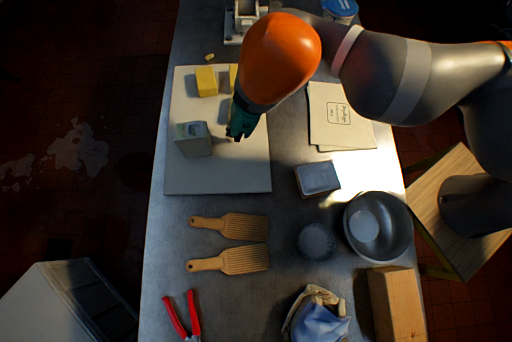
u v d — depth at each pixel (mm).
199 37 866
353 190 667
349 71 339
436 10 2157
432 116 300
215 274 596
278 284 586
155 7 2142
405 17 2105
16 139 1679
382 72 287
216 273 596
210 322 557
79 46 1990
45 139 1675
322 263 602
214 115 730
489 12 2128
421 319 476
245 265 591
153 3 2164
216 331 549
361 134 716
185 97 753
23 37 2062
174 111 736
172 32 2018
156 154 707
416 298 492
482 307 1267
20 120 1737
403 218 578
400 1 2188
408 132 1676
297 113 751
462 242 693
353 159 698
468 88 284
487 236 696
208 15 908
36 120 1734
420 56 273
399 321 476
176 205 656
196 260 594
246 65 340
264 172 668
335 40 360
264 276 593
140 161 1610
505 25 1982
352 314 558
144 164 1602
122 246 1421
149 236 628
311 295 510
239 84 405
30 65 1932
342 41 333
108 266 1380
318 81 794
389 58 281
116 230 1454
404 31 2036
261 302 572
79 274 1194
